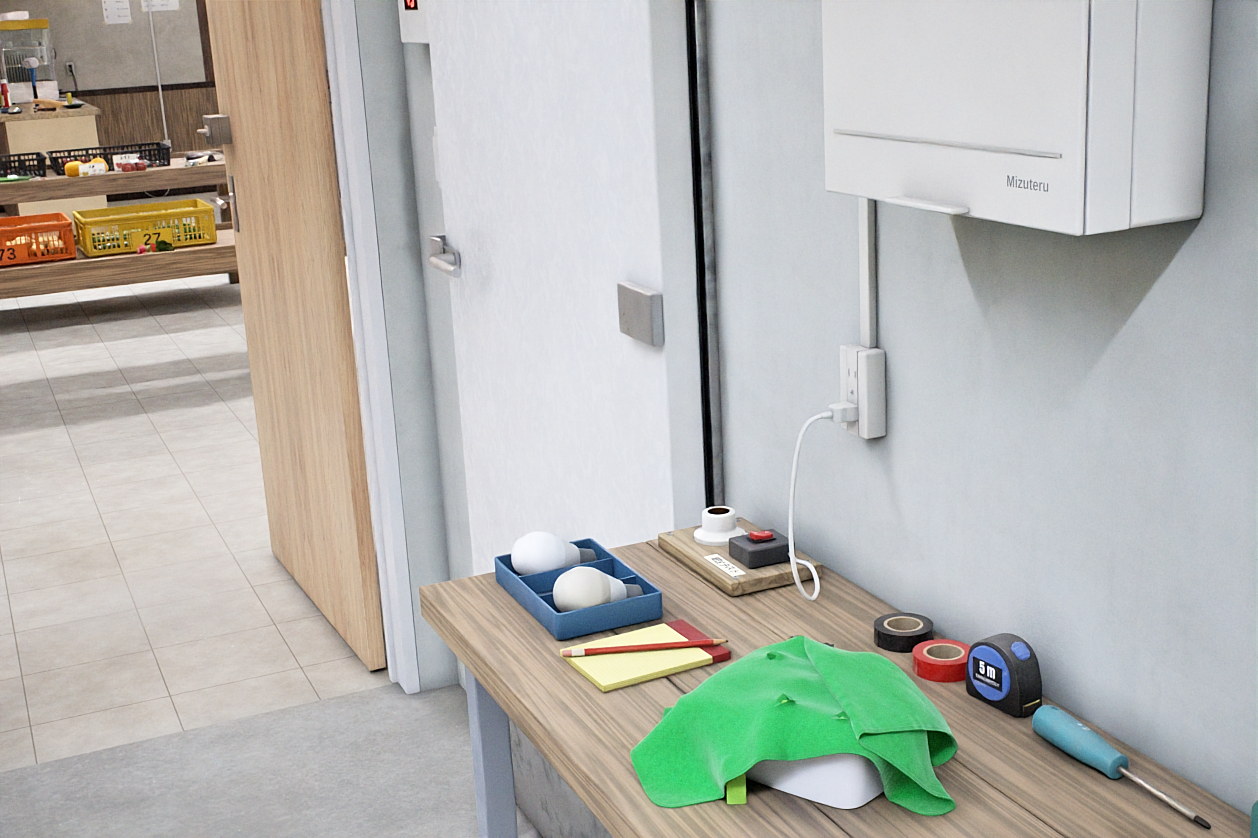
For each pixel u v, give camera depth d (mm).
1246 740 1284
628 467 2215
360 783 3131
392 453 3377
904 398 1675
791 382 1900
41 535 4743
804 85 1766
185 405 6211
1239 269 1212
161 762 3266
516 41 2365
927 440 1647
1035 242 1434
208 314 8042
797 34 1763
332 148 3335
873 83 1411
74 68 12794
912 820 1307
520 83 2377
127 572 4386
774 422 1957
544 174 2343
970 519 1597
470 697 1896
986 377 1534
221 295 8556
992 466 1548
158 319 7983
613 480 2276
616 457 2251
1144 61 1178
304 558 4081
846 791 1324
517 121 2415
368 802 3055
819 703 1354
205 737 3366
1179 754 1361
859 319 1734
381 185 3239
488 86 2513
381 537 3493
